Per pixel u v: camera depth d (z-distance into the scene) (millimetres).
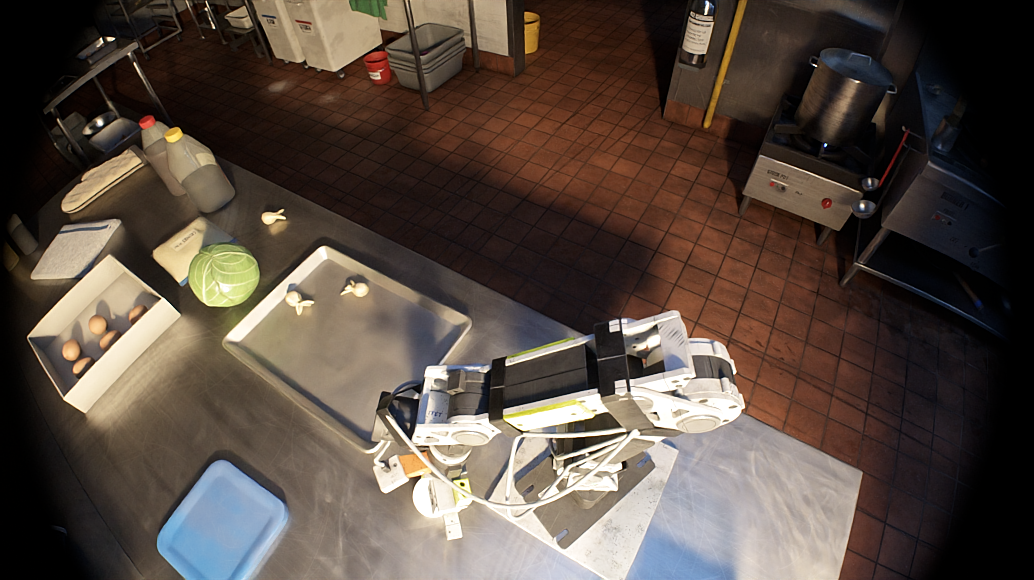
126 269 990
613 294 2092
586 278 2156
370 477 756
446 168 2717
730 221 2345
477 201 2524
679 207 2423
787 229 2296
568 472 600
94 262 1113
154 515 717
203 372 892
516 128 2939
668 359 371
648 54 3528
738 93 2544
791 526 671
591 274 2169
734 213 2381
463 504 592
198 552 671
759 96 2484
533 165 2696
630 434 430
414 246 2336
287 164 2838
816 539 655
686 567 650
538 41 3733
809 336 1904
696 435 773
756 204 2418
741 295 2055
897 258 1913
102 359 843
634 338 420
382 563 674
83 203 1248
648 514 692
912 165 1551
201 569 655
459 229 2396
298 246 1097
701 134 2827
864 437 1617
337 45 3290
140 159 1345
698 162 2653
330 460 776
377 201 2564
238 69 3812
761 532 670
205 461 778
